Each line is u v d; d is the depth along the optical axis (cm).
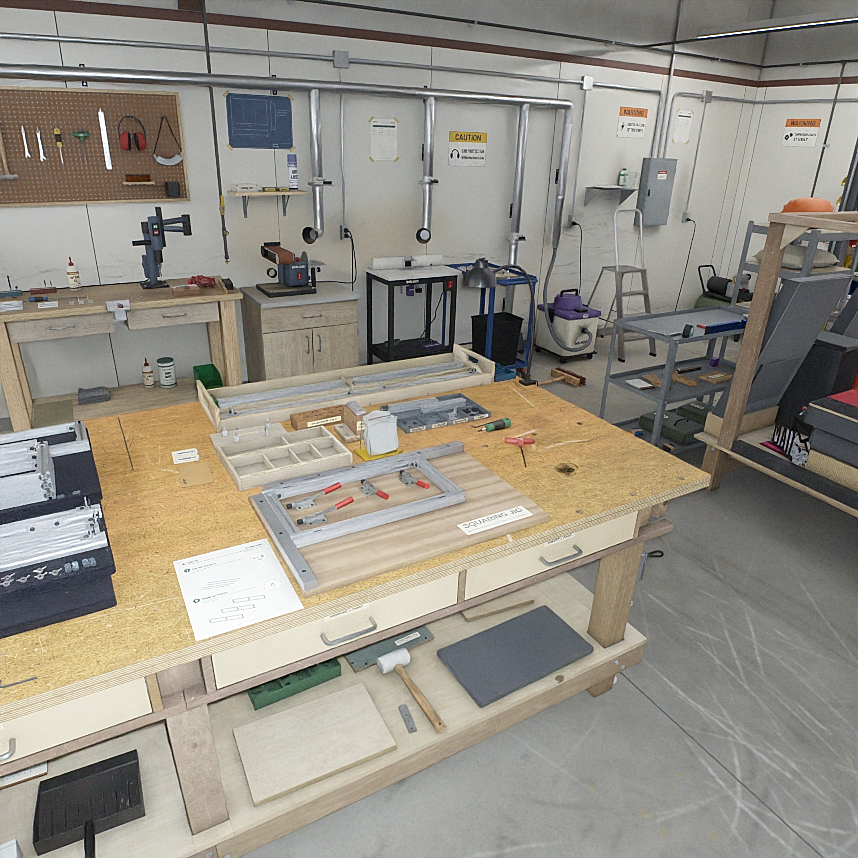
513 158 518.2
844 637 251.2
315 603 129.9
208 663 127.8
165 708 126.9
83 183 375.2
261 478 172.3
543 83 505.2
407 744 174.9
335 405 220.7
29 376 403.0
